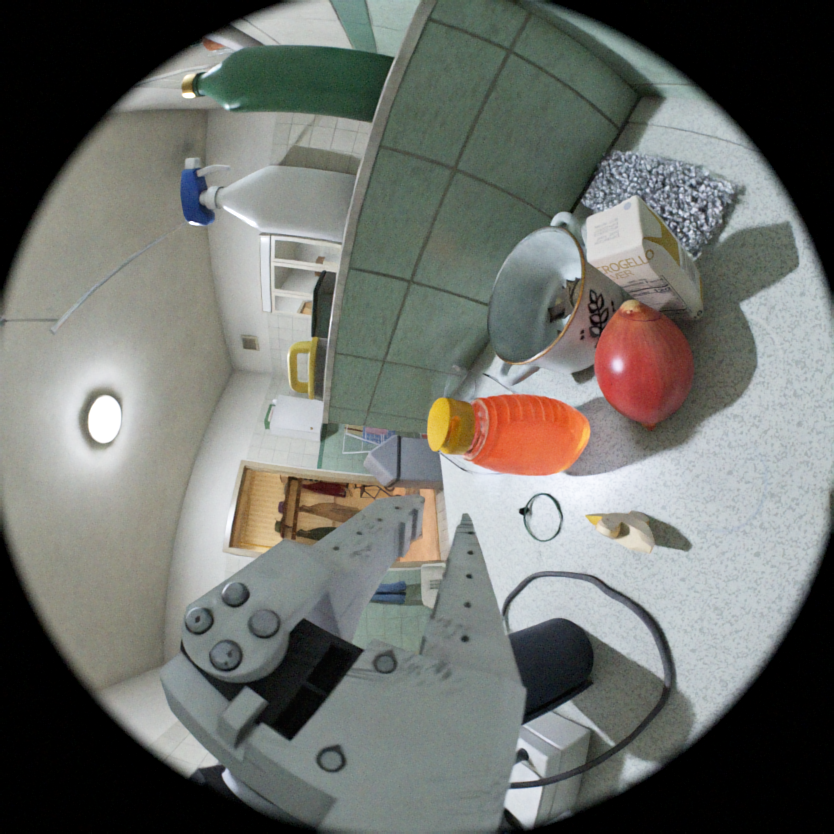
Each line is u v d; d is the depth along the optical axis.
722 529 0.081
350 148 1.143
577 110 0.124
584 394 0.219
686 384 0.099
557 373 0.257
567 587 0.188
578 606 0.169
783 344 0.052
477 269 0.305
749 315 0.072
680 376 0.097
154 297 1.072
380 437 2.650
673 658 0.073
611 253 0.097
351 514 3.999
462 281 0.319
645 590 0.119
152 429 1.293
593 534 0.181
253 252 1.660
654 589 0.112
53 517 0.390
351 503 4.238
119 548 0.835
